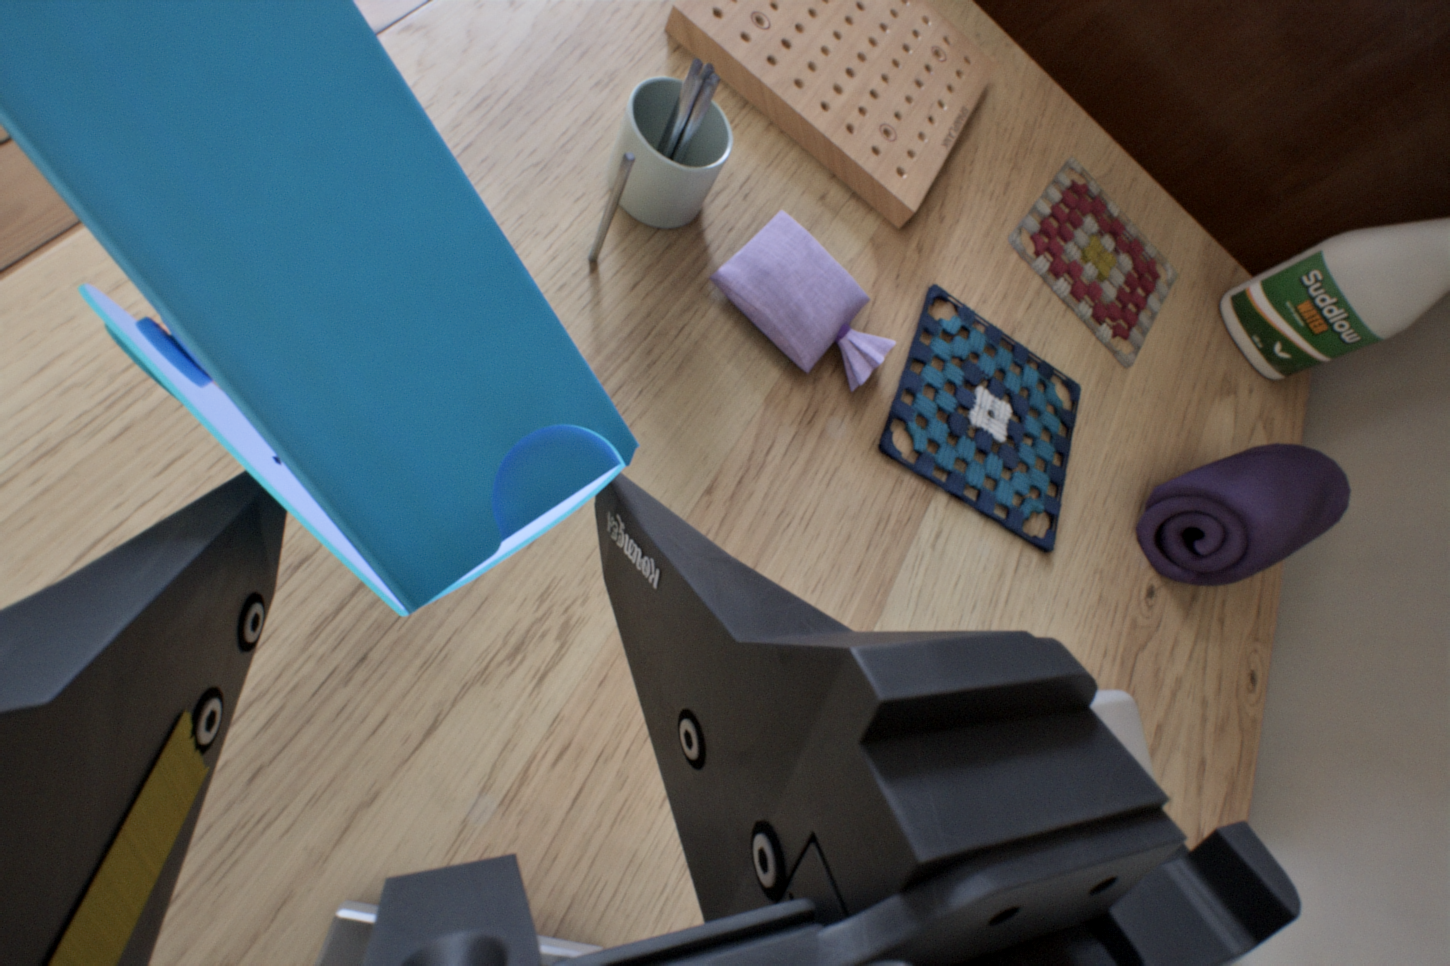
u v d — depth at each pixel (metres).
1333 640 0.441
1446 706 0.370
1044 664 0.066
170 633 0.074
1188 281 0.536
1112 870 0.060
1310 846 0.382
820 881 0.066
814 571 0.329
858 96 0.415
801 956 0.052
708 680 0.088
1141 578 0.419
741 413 0.337
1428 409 0.486
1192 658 0.418
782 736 0.073
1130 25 0.547
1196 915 0.076
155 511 0.232
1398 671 0.399
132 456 0.234
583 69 0.358
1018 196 0.479
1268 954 0.367
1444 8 0.458
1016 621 0.370
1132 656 0.398
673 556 0.096
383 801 0.235
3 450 0.221
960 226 0.444
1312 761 0.407
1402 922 0.331
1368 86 0.506
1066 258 0.479
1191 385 0.498
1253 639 0.446
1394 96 0.503
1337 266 0.469
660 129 0.347
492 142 0.324
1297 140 0.551
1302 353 0.508
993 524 0.383
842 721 0.063
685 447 0.320
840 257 0.394
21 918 0.055
